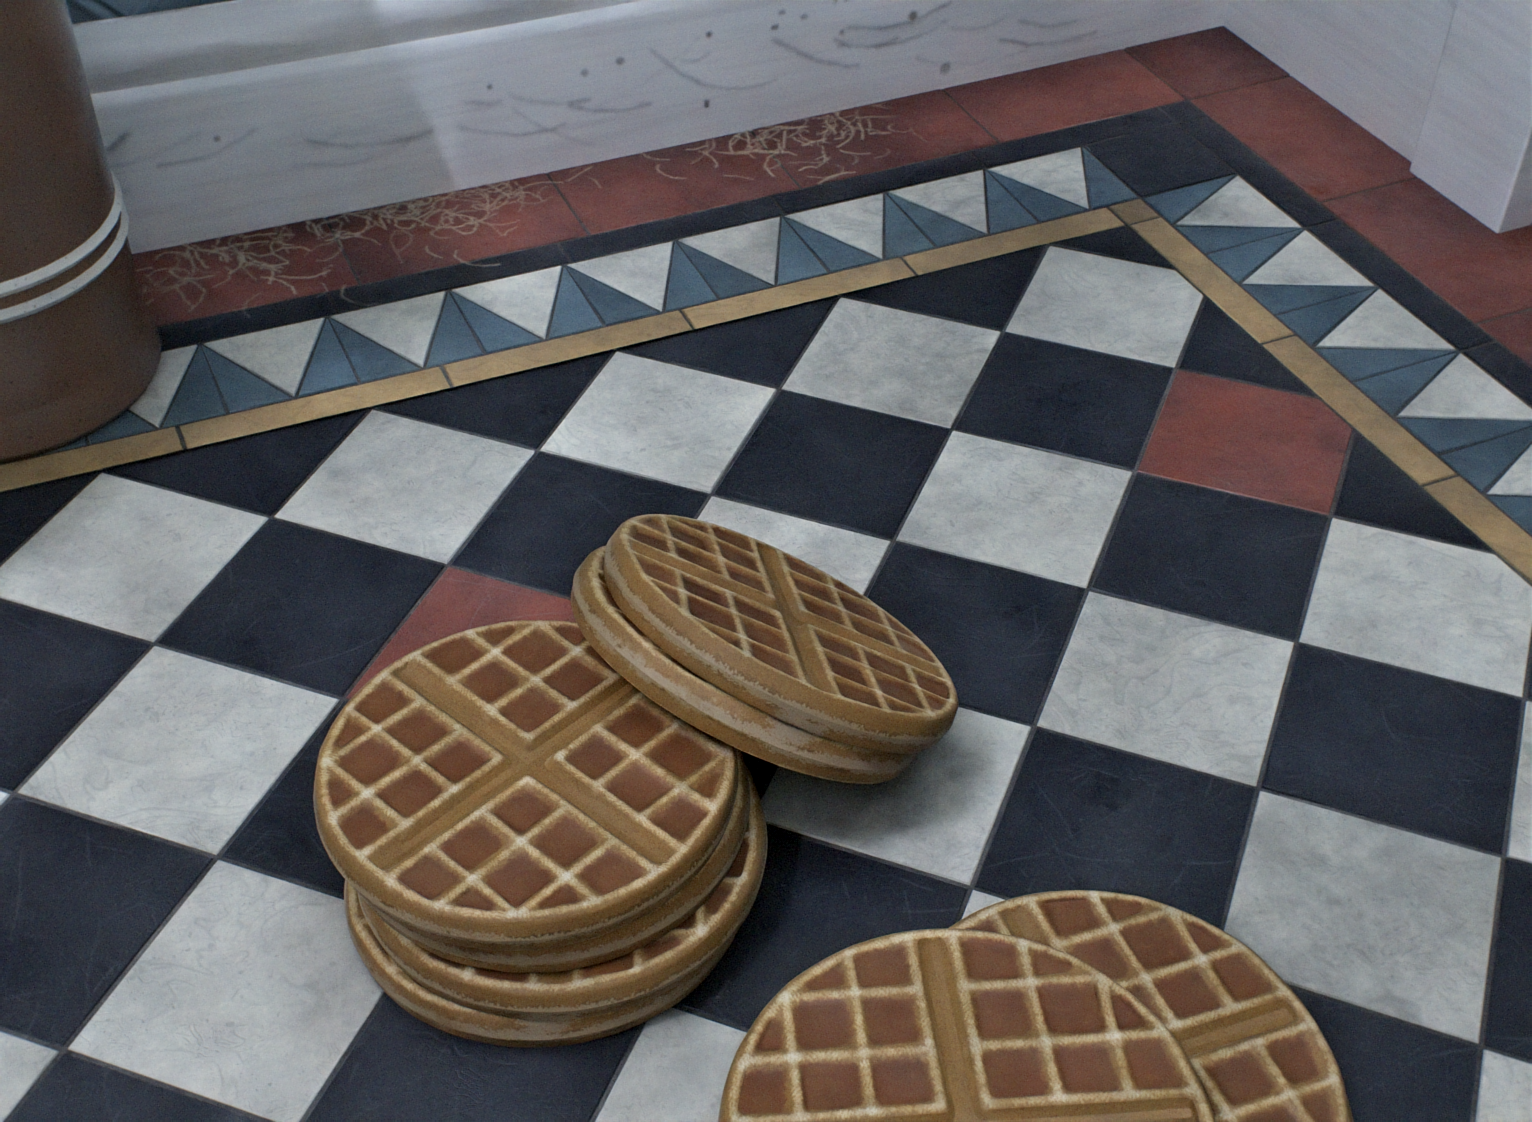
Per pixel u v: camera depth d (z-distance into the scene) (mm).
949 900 851
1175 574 1015
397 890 758
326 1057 790
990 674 957
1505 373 1151
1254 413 1122
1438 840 881
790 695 799
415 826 785
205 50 1183
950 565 1019
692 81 1328
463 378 1143
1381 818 890
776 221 1279
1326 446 1098
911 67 1395
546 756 819
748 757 914
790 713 802
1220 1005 769
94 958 827
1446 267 1237
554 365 1154
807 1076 699
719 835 793
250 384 1136
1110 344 1174
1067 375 1150
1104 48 1457
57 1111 772
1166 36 1475
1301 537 1038
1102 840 877
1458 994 818
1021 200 1300
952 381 1144
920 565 1019
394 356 1160
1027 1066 704
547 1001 771
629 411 1120
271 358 1156
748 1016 804
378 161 1269
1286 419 1117
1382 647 975
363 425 1108
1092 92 1413
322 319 1188
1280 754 919
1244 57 1452
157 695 944
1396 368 1156
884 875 861
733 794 808
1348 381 1145
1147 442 1102
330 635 976
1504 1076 789
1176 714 938
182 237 1247
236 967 823
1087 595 1003
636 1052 791
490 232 1266
